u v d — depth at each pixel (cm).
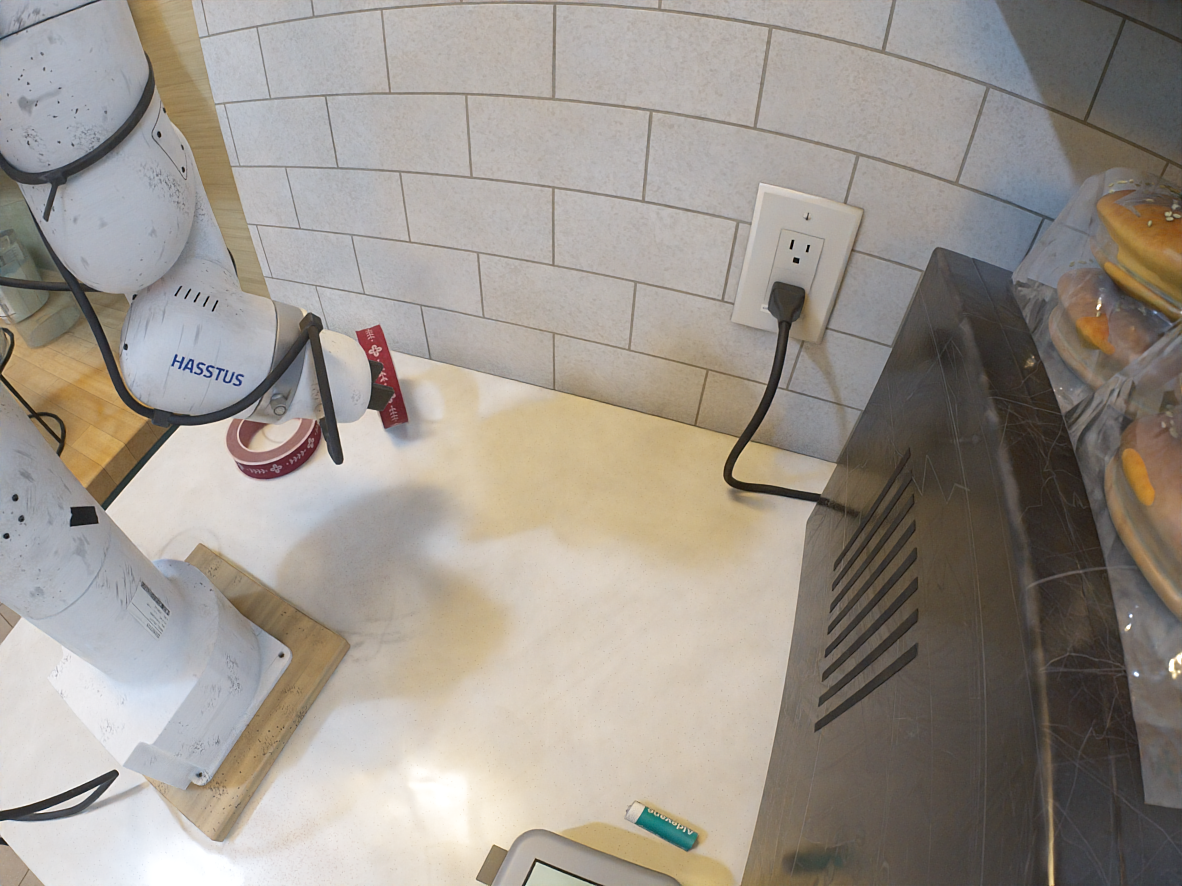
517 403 59.3
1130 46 21.3
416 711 37.1
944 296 25.6
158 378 24.9
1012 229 33.1
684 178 40.3
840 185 36.4
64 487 20.5
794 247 40.5
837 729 24.4
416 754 34.8
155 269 21.5
